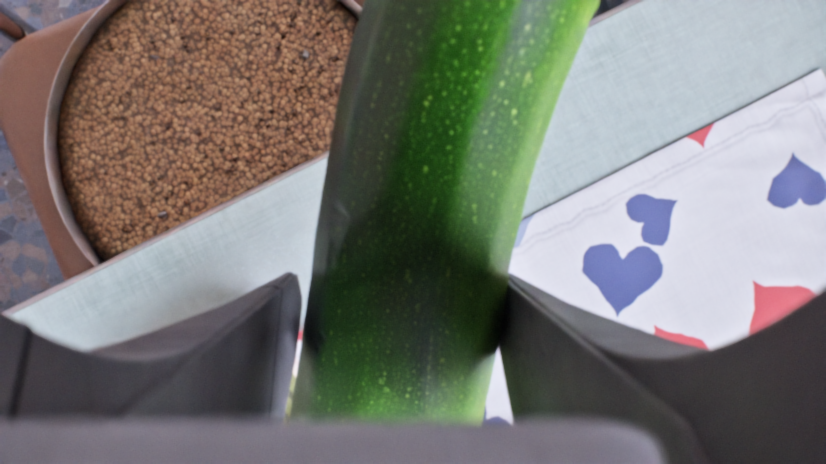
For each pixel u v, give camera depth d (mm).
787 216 268
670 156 268
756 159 268
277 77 545
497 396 266
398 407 130
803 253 268
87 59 542
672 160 268
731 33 269
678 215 268
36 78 548
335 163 111
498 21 84
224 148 544
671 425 60
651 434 65
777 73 269
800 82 269
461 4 84
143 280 265
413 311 116
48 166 533
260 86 545
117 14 543
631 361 71
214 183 544
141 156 543
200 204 543
